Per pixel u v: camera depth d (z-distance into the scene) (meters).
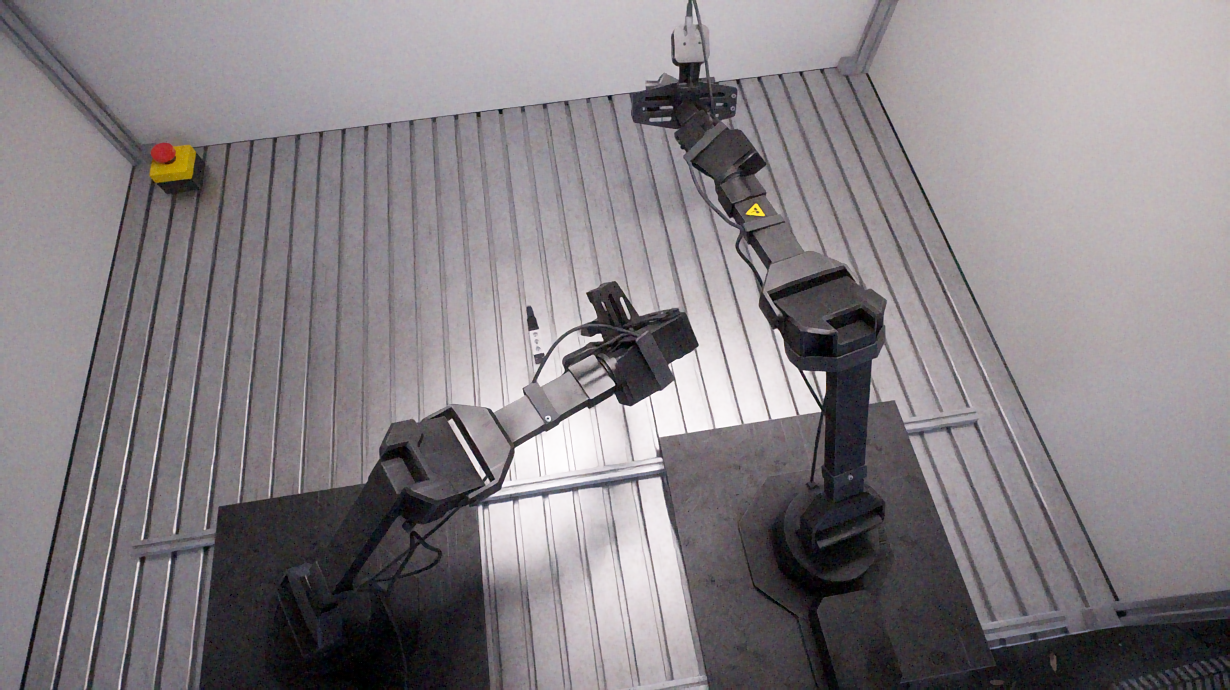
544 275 1.190
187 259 1.206
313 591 0.743
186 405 1.072
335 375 1.101
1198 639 1.677
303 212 1.246
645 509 0.988
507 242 1.209
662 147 1.308
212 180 1.284
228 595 0.915
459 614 0.901
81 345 1.095
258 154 1.312
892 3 1.245
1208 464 0.760
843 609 0.848
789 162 1.302
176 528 0.987
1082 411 0.938
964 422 1.034
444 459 0.652
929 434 1.035
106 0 1.038
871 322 0.645
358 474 1.017
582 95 1.362
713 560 0.928
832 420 0.706
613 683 0.884
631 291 1.159
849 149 1.299
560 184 1.269
